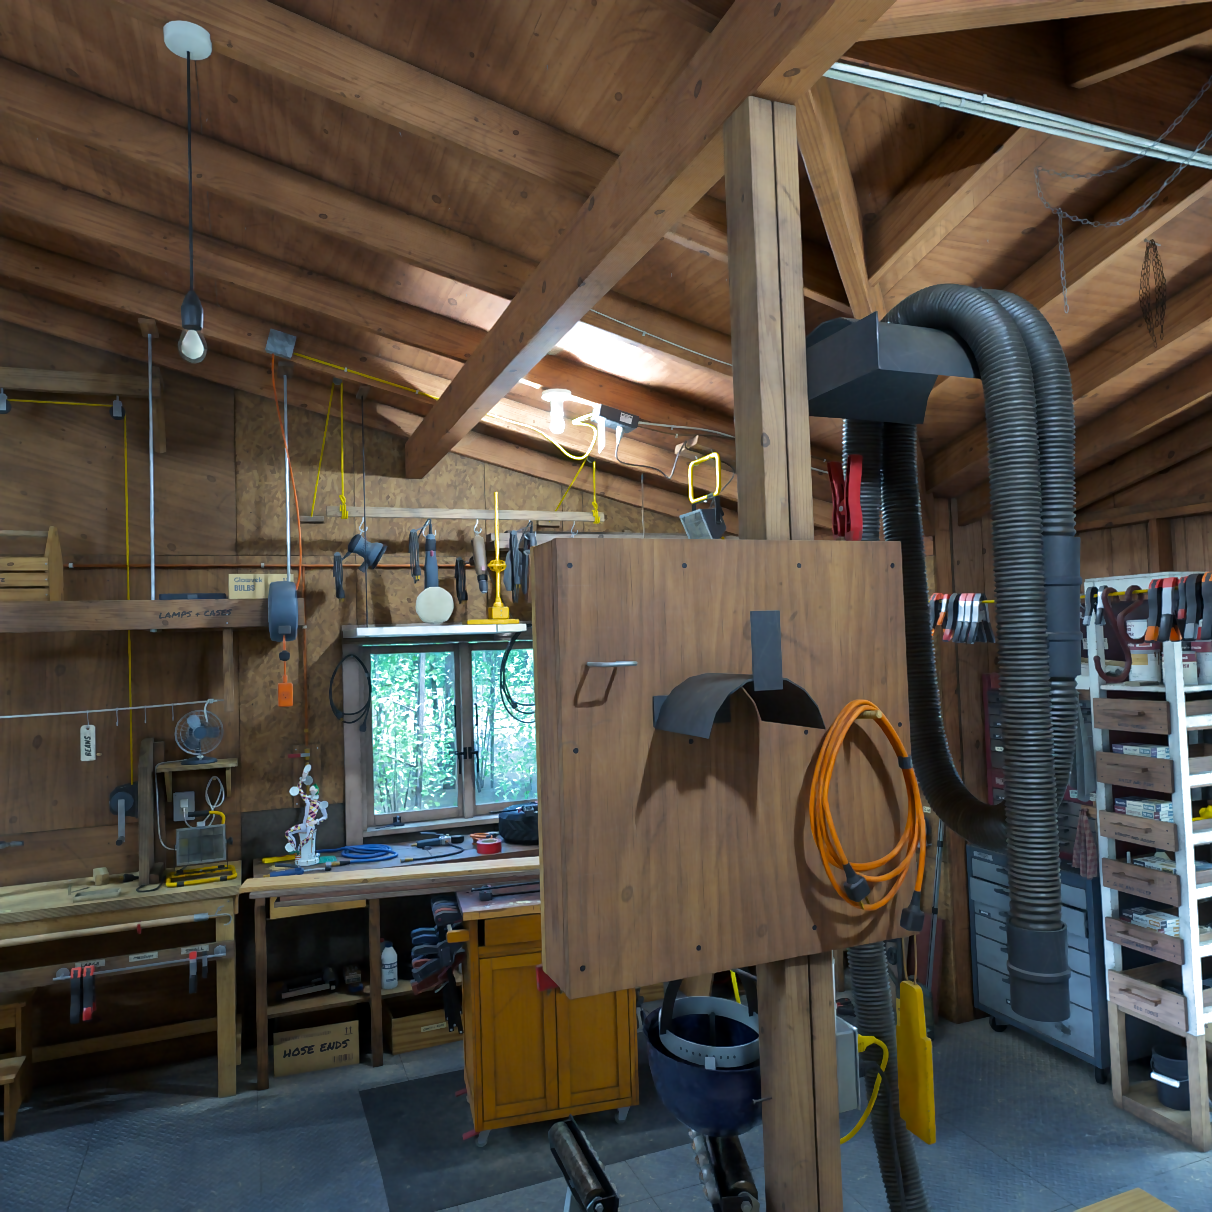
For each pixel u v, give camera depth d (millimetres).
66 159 2777
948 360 1371
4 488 4009
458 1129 3488
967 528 4446
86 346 4157
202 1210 3033
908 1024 1530
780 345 1456
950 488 4296
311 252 3076
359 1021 4445
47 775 4013
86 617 3576
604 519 4579
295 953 4353
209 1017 4188
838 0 1249
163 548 4232
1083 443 3757
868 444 1638
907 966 4488
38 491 4057
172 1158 3353
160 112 2429
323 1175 3212
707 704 1202
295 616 3661
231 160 2514
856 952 1685
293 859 4258
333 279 3245
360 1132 3490
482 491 4813
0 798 3944
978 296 1382
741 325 1491
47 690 4030
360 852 4320
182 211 2965
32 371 3856
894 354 1334
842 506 1597
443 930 3456
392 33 1961
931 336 1398
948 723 4340
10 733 3970
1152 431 3920
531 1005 3396
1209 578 2045
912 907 1364
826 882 1414
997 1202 2934
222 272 3108
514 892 3497
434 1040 4223
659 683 1326
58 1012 3982
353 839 4461
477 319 3353
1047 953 1275
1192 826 3297
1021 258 2553
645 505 5108
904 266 2520
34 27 2178
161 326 4106
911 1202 1575
